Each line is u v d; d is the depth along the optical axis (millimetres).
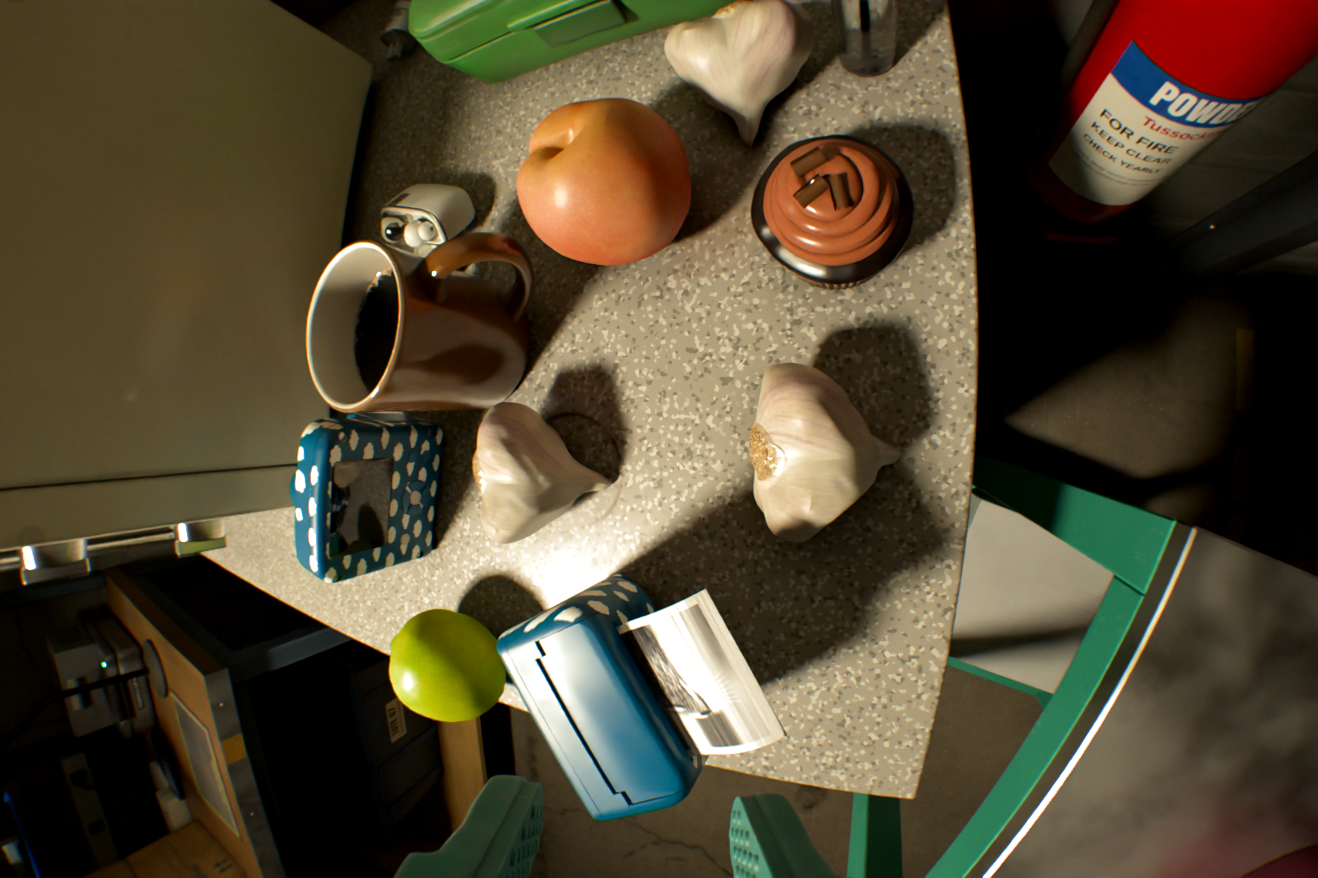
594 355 263
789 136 224
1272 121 356
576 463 252
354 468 238
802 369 188
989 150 611
